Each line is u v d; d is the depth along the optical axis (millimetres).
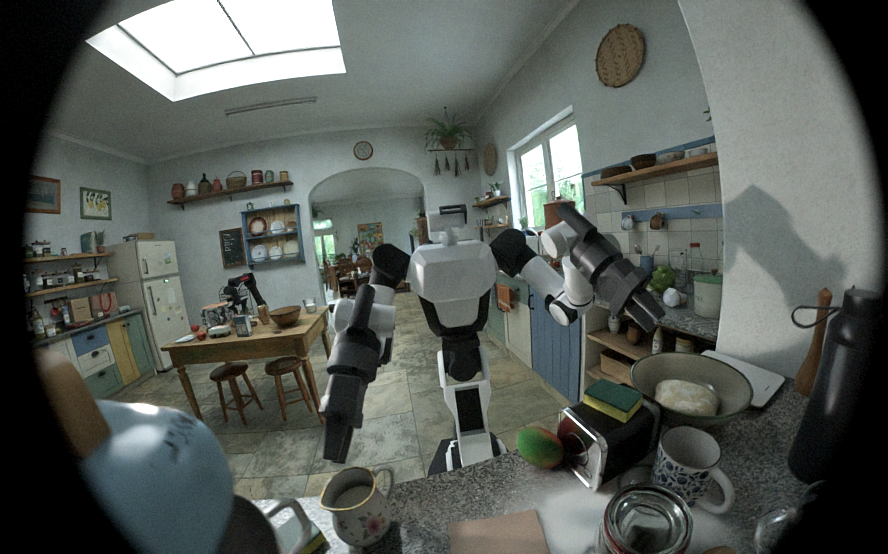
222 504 94
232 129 2766
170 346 1293
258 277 3351
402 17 1676
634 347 1141
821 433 145
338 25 1628
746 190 450
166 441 82
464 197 4085
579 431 330
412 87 2784
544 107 2252
